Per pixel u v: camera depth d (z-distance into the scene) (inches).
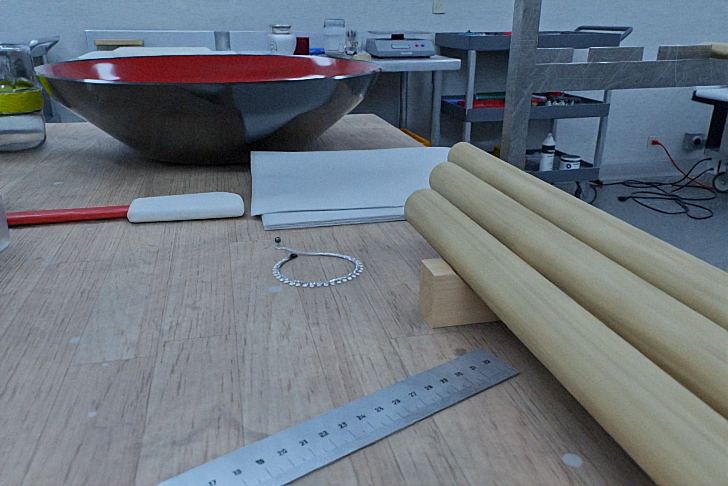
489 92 127.05
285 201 21.95
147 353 12.73
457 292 13.54
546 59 29.92
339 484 9.22
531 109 115.14
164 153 27.15
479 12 126.44
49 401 11.19
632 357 8.72
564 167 124.91
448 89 130.79
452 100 126.95
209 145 26.05
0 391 11.49
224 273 16.61
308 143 29.82
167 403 11.11
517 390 11.51
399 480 9.30
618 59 30.80
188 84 22.71
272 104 24.20
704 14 138.24
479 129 135.72
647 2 134.12
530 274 11.46
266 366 12.26
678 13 136.72
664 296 10.62
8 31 108.82
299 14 118.57
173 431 10.38
